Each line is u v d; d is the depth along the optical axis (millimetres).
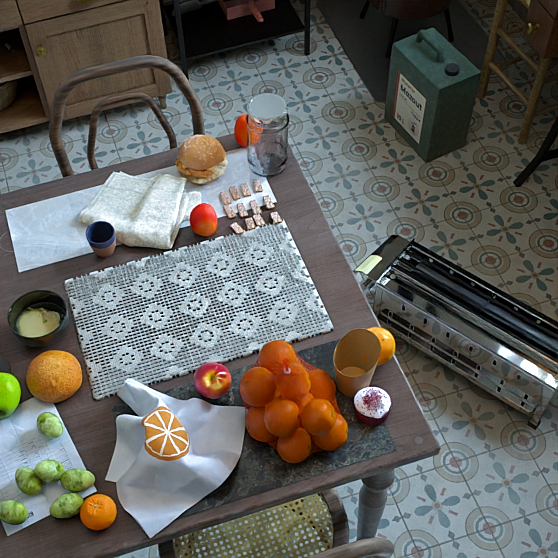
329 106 3102
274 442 1465
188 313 1686
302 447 1459
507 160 2910
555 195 2814
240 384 1482
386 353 1544
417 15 3080
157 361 1633
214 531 1767
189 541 1947
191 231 1806
